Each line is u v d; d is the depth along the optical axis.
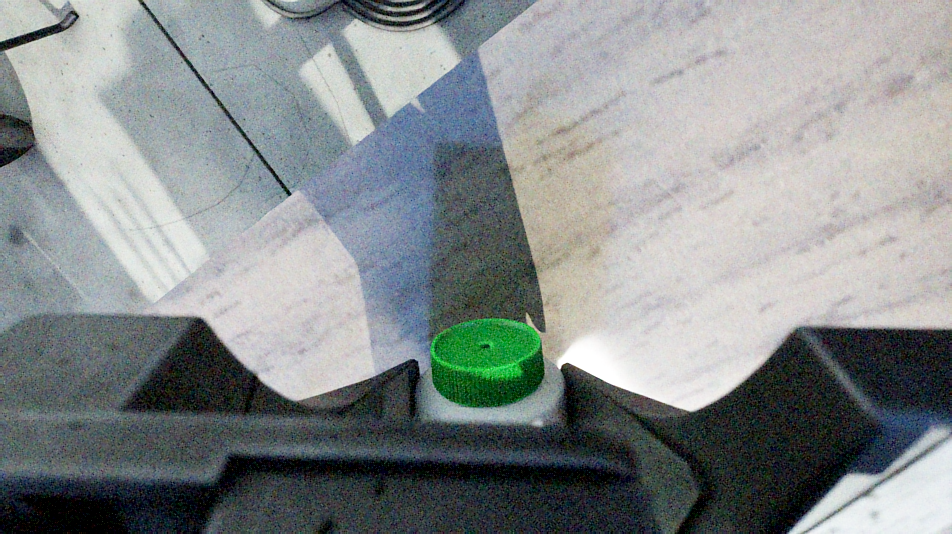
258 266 0.165
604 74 0.130
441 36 0.880
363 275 0.161
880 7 0.116
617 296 0.151
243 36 0.929
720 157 0.133
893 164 0.128
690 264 0.144
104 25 0.959
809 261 0.139
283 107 0.966
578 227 0.145
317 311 0.168
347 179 0.150
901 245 0.134
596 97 0.132
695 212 0.139
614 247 0.146
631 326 0.154
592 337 0.157
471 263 0.154
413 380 0.142
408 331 0.166
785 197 0.134
